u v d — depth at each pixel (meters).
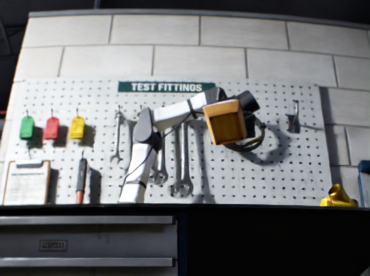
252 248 1.515
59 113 1.985
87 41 2.142
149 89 2.071
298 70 2.233
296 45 2.281
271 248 1.521
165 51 2.173
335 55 2.300
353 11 5.058
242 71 2.189
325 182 2.042
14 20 4.823
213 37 2.232
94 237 1.201
